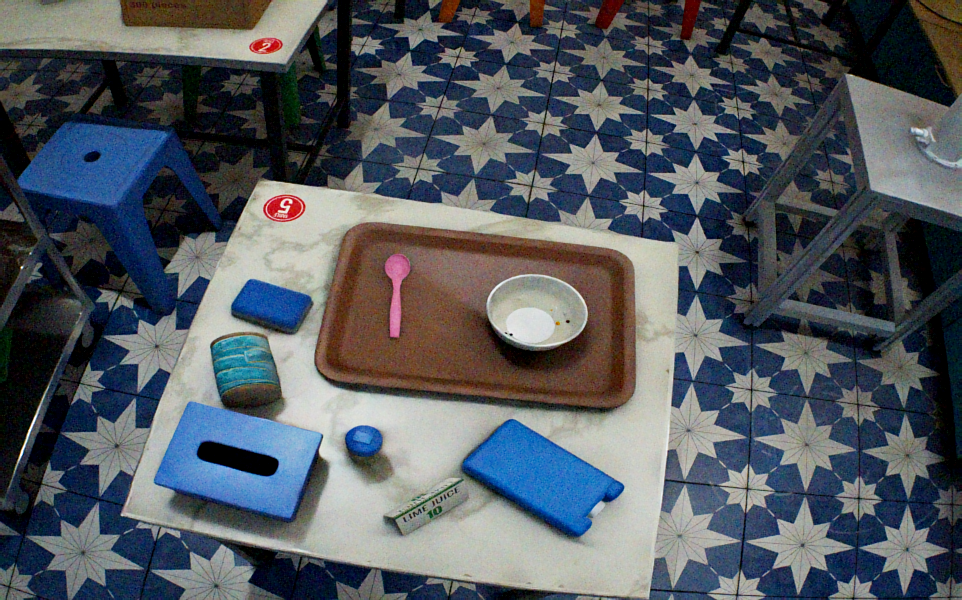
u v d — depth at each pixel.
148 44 1.271
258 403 0.909
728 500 1.676
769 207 2.005
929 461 1.781
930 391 1.902
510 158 2.171
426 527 0.861
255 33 1.309
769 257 1.907
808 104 2.512
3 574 1.366
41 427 1.574
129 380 1.671
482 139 2.201
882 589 1.574
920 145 1.450
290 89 2.014
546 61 2.444
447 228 1.099
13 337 1.530
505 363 0.989
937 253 2.018
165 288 1.715
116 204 1.410
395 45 2.411
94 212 1.433
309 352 0.968
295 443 0.829
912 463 1.773
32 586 1.365
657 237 2.072
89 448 1.566
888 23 2.286
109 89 2.184
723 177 2.236
